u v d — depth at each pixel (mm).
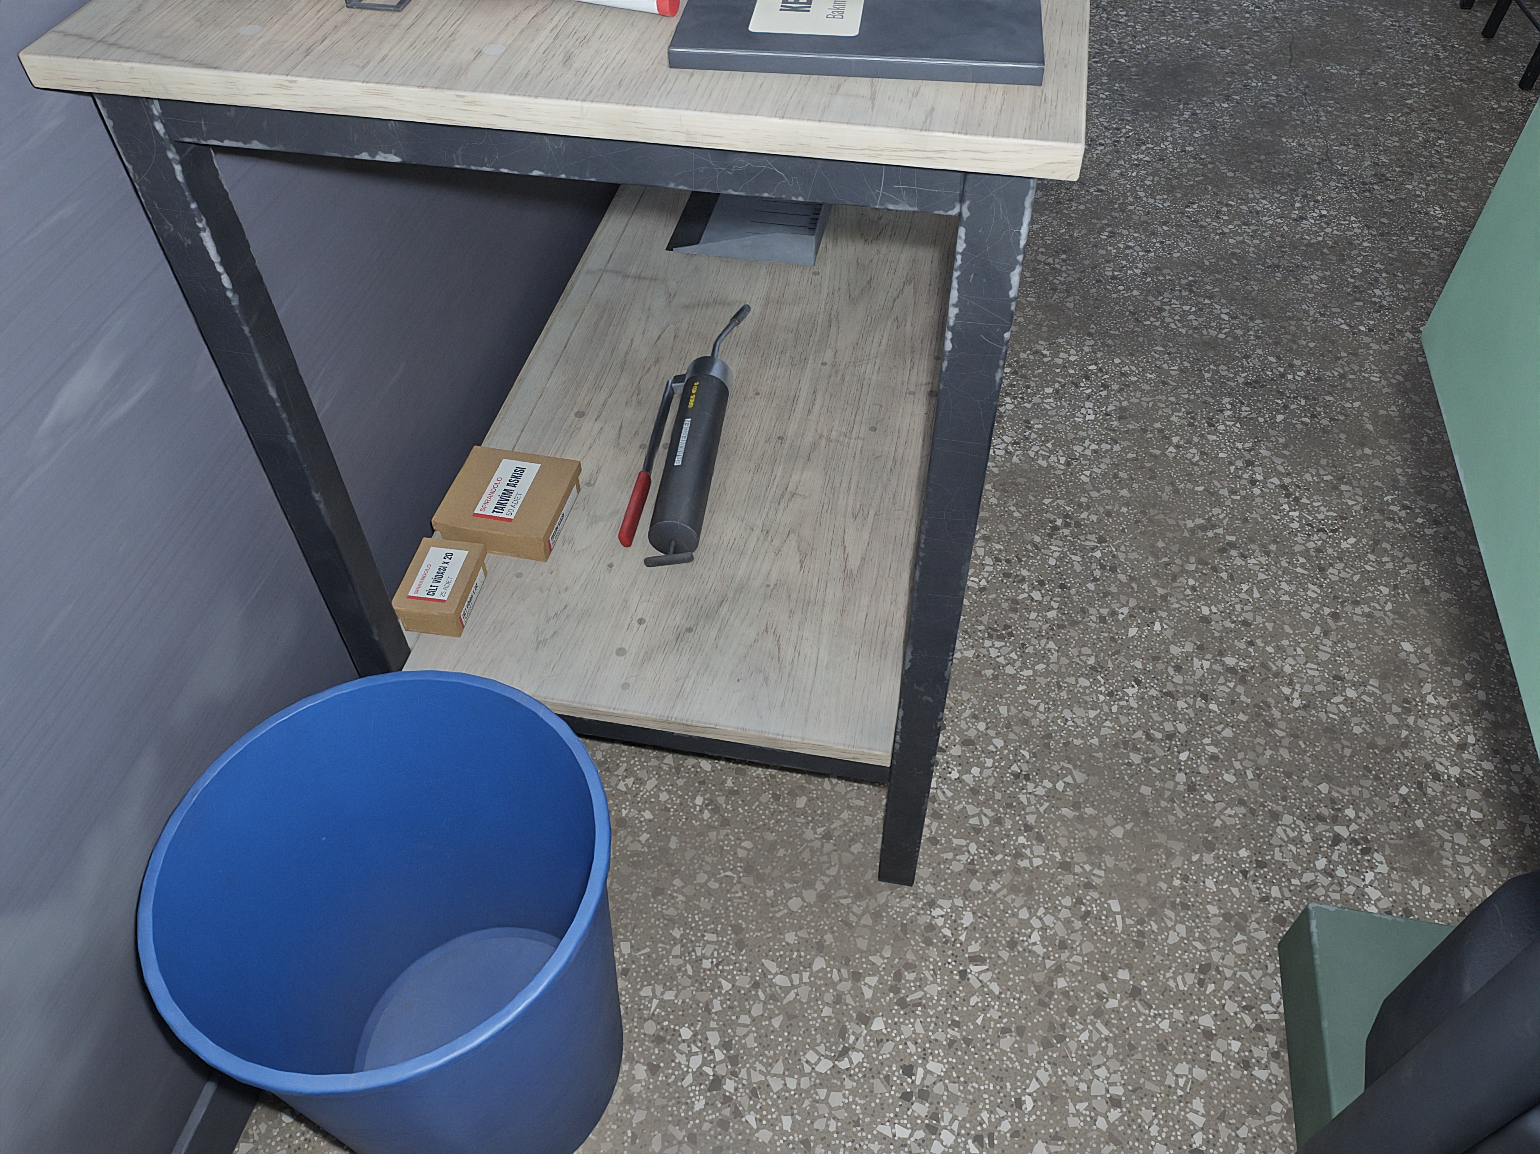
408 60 673
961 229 673
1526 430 437
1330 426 1773
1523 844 1305
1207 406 1807
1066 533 1630
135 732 897
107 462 827
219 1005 876
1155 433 1766
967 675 1468
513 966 1219
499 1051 806
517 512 1255
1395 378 1847
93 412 807
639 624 1205
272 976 994
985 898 1268
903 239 1675
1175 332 1932
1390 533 1624
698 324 1545
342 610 1089
